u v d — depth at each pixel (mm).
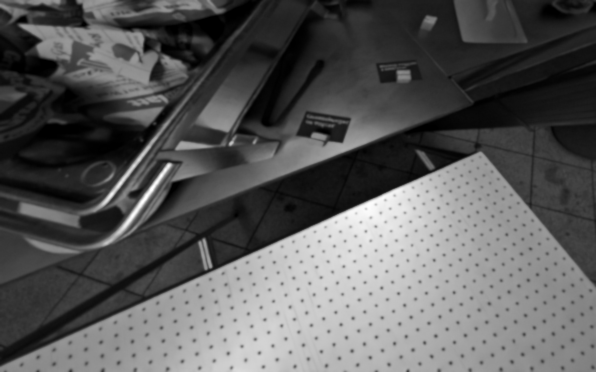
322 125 360
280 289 332
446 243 362
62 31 122
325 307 324
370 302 327
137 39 137
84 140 182
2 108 96
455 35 454
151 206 138
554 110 256
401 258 352
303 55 425
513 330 316
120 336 307
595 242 994
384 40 445
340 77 403
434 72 412
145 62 145
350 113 372
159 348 302
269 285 334
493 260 353
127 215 130
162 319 315
